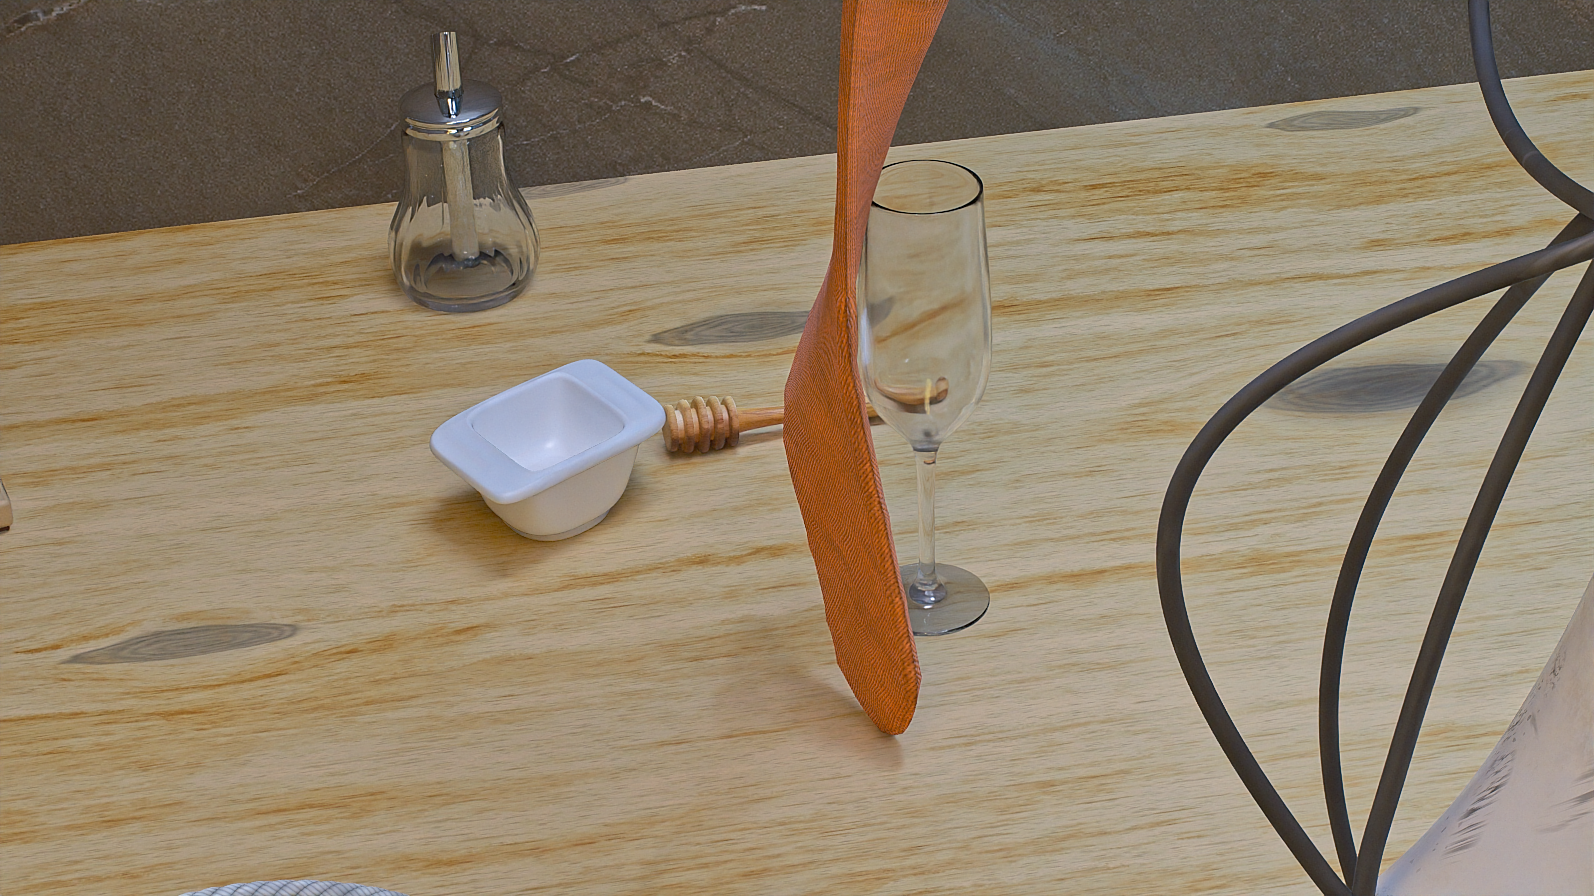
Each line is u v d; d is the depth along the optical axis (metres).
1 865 1.305
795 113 1.833
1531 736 0.684
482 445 1.485
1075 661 1.406
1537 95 1.890
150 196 1.784
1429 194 1.784
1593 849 0.657
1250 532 1.492
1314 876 0.680
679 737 1.367
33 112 1.745
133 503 1.544
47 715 1.395
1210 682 0.670
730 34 1.800
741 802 1.326
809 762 1.349
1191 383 1.612
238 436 1.595
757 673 1.406
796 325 1.676
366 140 1.791
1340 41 1.876
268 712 1.392
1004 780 1.334
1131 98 1.870
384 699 1.397
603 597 1.461
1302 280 1.702
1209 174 1.814
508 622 1.446
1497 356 1.626
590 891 1.279
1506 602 1.436
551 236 1.772
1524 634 1.414
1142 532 1.494
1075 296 1.694
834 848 1.298
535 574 1.479
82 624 1.455
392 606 1.460
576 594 1.464
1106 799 1.321
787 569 1.476
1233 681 1.390
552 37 1.780
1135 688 1.388
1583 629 0.680
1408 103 1.886
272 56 1.754
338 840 1.313
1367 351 1.634
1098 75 1.858
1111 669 1.400
